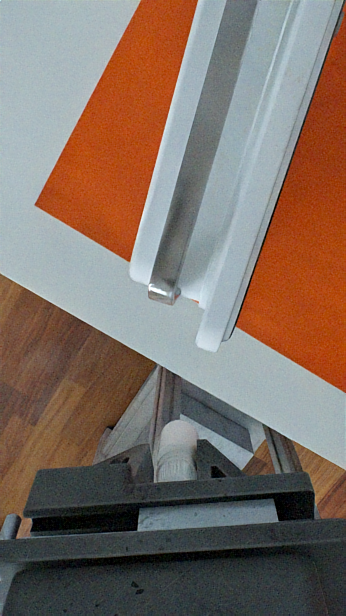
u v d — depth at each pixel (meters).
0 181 0.352
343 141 0.338
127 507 0.139
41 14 0.318
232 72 0.192
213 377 0.396
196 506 0.138
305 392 0.399
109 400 1.296
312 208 0.352
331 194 0.349
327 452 0.416
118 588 0.119
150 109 0.334
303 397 0.400
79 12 0.317
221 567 0.121
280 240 0.360
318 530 0.123
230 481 0.141
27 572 0.126
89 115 0.336
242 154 0.226
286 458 0.950
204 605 0.113
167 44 0.321
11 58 0.326
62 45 0.323
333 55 0.321
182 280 0.247
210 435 1.034
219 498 0.137
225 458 0.185
